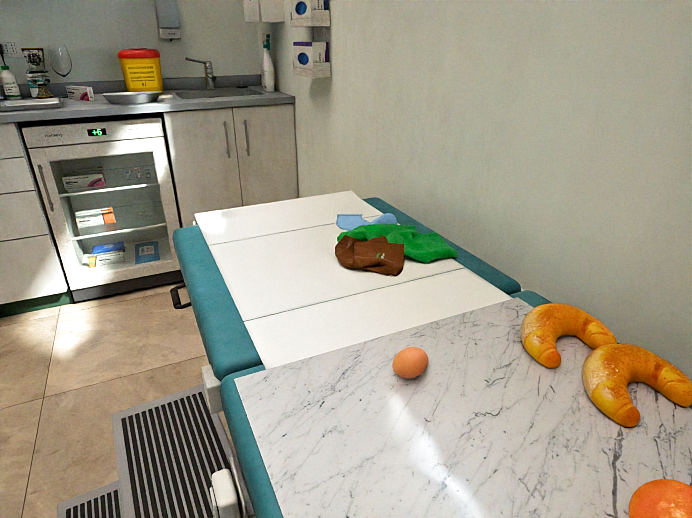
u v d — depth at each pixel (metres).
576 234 0.894
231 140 2.175
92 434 1.497
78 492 1.307
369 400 0.651
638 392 0.661
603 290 0.863
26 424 1.538
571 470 0.545
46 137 1.885
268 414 0.629
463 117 1.131
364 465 0.553
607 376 0.634
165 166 2.121
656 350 0.790
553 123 0.895
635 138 0.755
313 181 2.194
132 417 1.028
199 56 2.502
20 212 1.929
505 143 1.020
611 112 0.784
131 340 1.956
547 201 0.944
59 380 1.733
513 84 0.968
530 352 0.726
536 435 0.592
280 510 0.503
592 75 0.803
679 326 0.747
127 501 0.845
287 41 2.161
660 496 0.433
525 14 0.907
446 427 0.605
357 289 0.935
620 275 0.825
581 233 0.884
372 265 1.009
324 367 0.716
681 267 0.727
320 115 1.962
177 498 0.847
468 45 1.068
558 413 0.626
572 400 0.648
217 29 2.487
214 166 2.189
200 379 1.732
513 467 0.549
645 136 0.740
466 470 0.546
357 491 0.522
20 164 1.863
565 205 0.905
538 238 0.984
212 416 1.031
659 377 0.651
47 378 1.744
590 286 0.887
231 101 2.088
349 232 1.123
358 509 0.502
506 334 0.790
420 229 1.218
